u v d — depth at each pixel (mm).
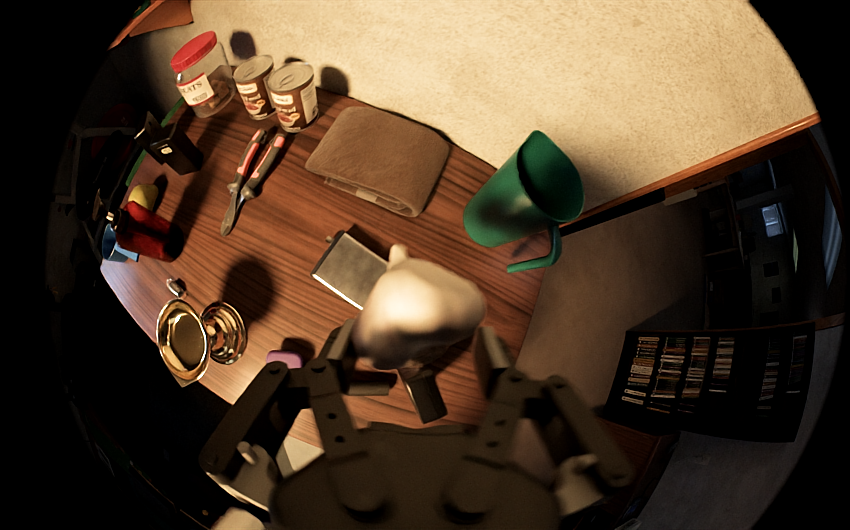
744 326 1742
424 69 311
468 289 113
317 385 78
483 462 52
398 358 108
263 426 59
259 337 296
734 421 502
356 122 348
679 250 2099
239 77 226
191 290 261
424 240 399
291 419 78
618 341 1483
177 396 604
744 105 91
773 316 1972
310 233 344
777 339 387
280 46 281
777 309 1970
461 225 423
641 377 1259
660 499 638
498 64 266
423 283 103
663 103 191
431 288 102
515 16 185
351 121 348
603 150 325
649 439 781
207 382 248
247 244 307
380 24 238
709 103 138
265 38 254
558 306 1327
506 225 321
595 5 126
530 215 272
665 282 1850
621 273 1576
